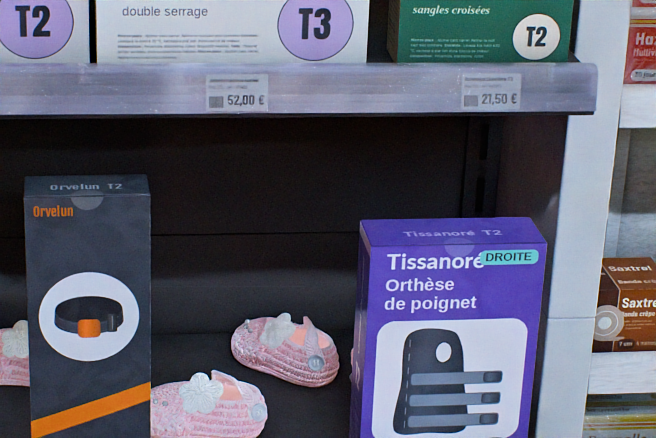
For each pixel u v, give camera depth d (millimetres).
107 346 1133
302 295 1440
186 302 1427
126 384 1148
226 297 1430
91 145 1358
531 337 1178
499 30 1082
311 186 1400
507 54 1089
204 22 1046
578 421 1314
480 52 1086
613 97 1208
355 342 1204
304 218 1411
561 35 1089
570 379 1298
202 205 1393
